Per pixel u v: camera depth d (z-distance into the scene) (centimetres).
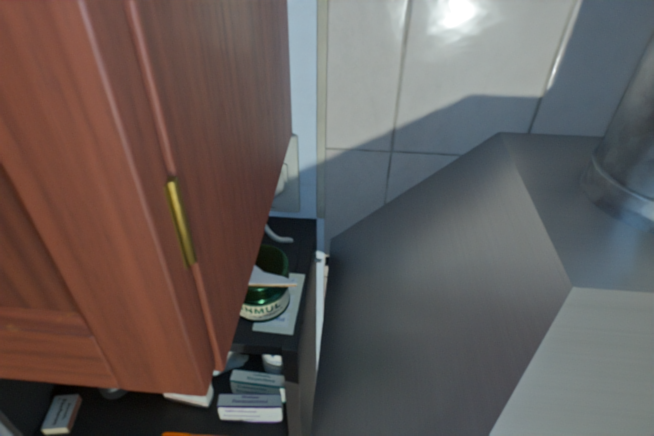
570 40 42.6
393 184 55.3
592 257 33.7
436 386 34.3
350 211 58.7
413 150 51.9
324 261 65.2
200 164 21.0
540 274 33.9
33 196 16.4
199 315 22.8
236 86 26.4
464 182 48.1
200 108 20.5
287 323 46.2
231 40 24.8
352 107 49.2
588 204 38.9
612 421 28.8
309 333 58.9
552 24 41.9
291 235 57.2
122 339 22.0
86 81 13.2
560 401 29.3
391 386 37.5
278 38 39.1
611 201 37.1
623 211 36.5
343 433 38.1
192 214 20.3
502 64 44.7
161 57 16.1
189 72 18.9
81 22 12.1
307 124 51.3
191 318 21.6
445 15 42.3
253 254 34.2
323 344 48.1
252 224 33.2
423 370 36.2
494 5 41.3
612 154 36.9
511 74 45.2
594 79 44.7
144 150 15.7
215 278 24.6
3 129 14.6
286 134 47.2
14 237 19.1
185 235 19.5
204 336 23.9
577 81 45.0
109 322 21.1
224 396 66.3
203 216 21.9
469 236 42.2
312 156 54.0
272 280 43.0
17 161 15.4
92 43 12.5
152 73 15.5
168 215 18.1
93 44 12.5
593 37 42.3
